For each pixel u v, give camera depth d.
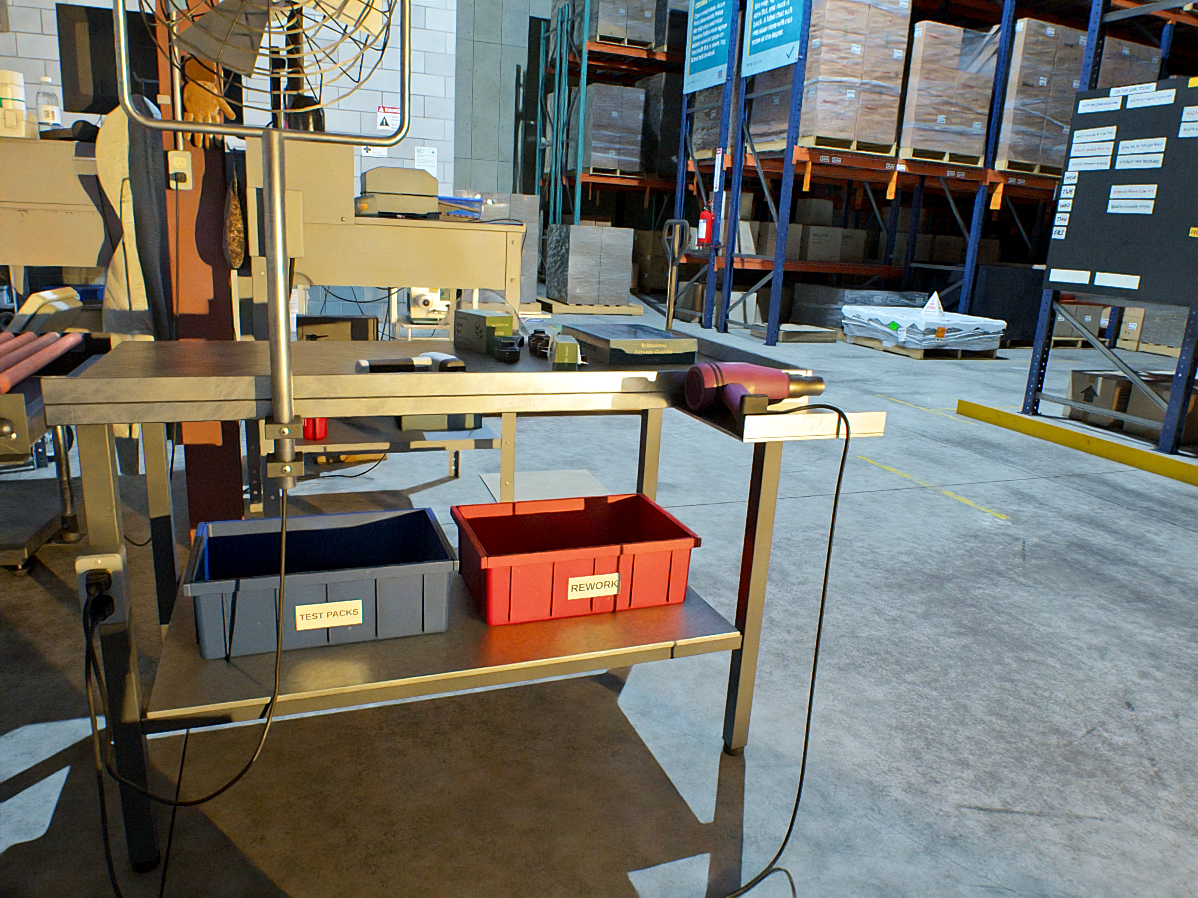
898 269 10.276
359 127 7.791
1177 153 4.405
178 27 2.160
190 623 1.497
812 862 1.397
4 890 1.225
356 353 1.585
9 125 2.294
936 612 2.402
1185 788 1.636
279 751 1.607
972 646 2.204
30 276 7.127
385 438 2.475
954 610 2.421
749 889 1.331
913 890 1.343
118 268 2.429
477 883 1.312
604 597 1.627
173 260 2.301
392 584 1.456
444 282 2.371
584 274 10.191
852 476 3.777
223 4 0.990
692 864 1.379
